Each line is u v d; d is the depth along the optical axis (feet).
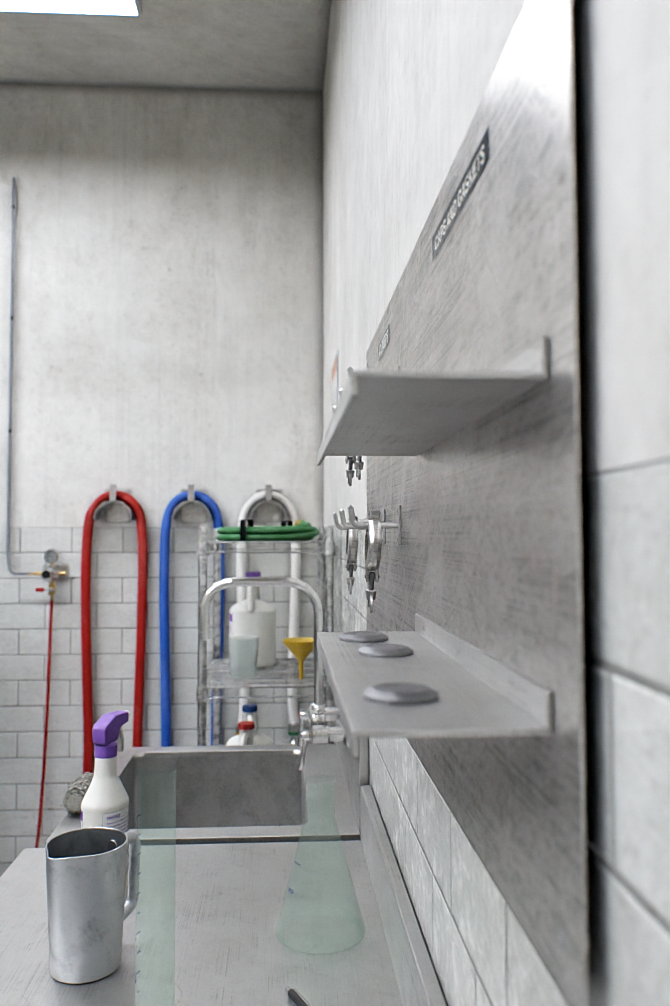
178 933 3.796
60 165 10.862
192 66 10.503
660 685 1.160
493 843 1.926
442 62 2.755
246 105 11.047
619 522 1.302
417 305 3.024
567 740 1.426
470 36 2.342
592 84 1.417
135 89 10.969
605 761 1.358
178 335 10.849
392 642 2.684
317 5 9.298
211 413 10.826
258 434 10.850
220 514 10.580
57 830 5.124
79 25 9.654
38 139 10.861
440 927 2.778
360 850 4.790
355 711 1.636
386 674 2.069
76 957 3.361
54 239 10.812
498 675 1.833
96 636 10.605
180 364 10.832
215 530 9.083
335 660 2.301
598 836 1.388
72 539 10.645
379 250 4.556
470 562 2.165
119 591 10.649
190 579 10.709
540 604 1.576
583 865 1.355
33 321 10.746
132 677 10.607
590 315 1.426
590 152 1.426
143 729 10.585
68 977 3.363
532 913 1.625
